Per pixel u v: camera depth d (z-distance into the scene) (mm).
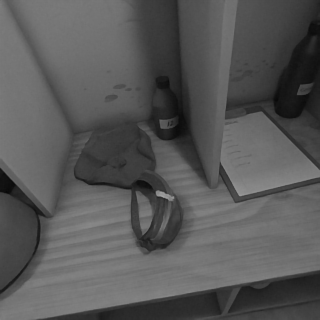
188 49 466
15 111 421
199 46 378
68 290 384
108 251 424
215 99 341
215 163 435
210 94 363
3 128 379
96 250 429
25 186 416
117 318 659
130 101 657
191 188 505
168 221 382
